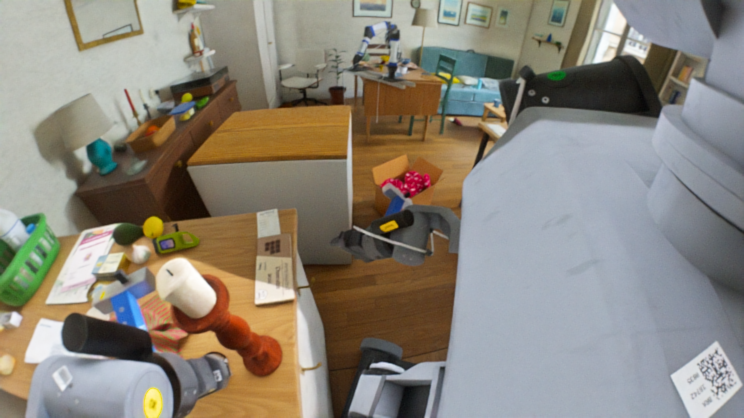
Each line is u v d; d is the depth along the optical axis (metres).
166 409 0.132
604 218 0.055
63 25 0.455
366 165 2.363
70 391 0.081
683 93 1.325
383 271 1.508
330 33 3.117
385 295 1.388
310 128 1.185
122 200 0.787
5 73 0.266
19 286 0.290
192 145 1.161
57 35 0.444
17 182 0.391
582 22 2.187
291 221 0.625
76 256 0.456
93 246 0.492
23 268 0.321
